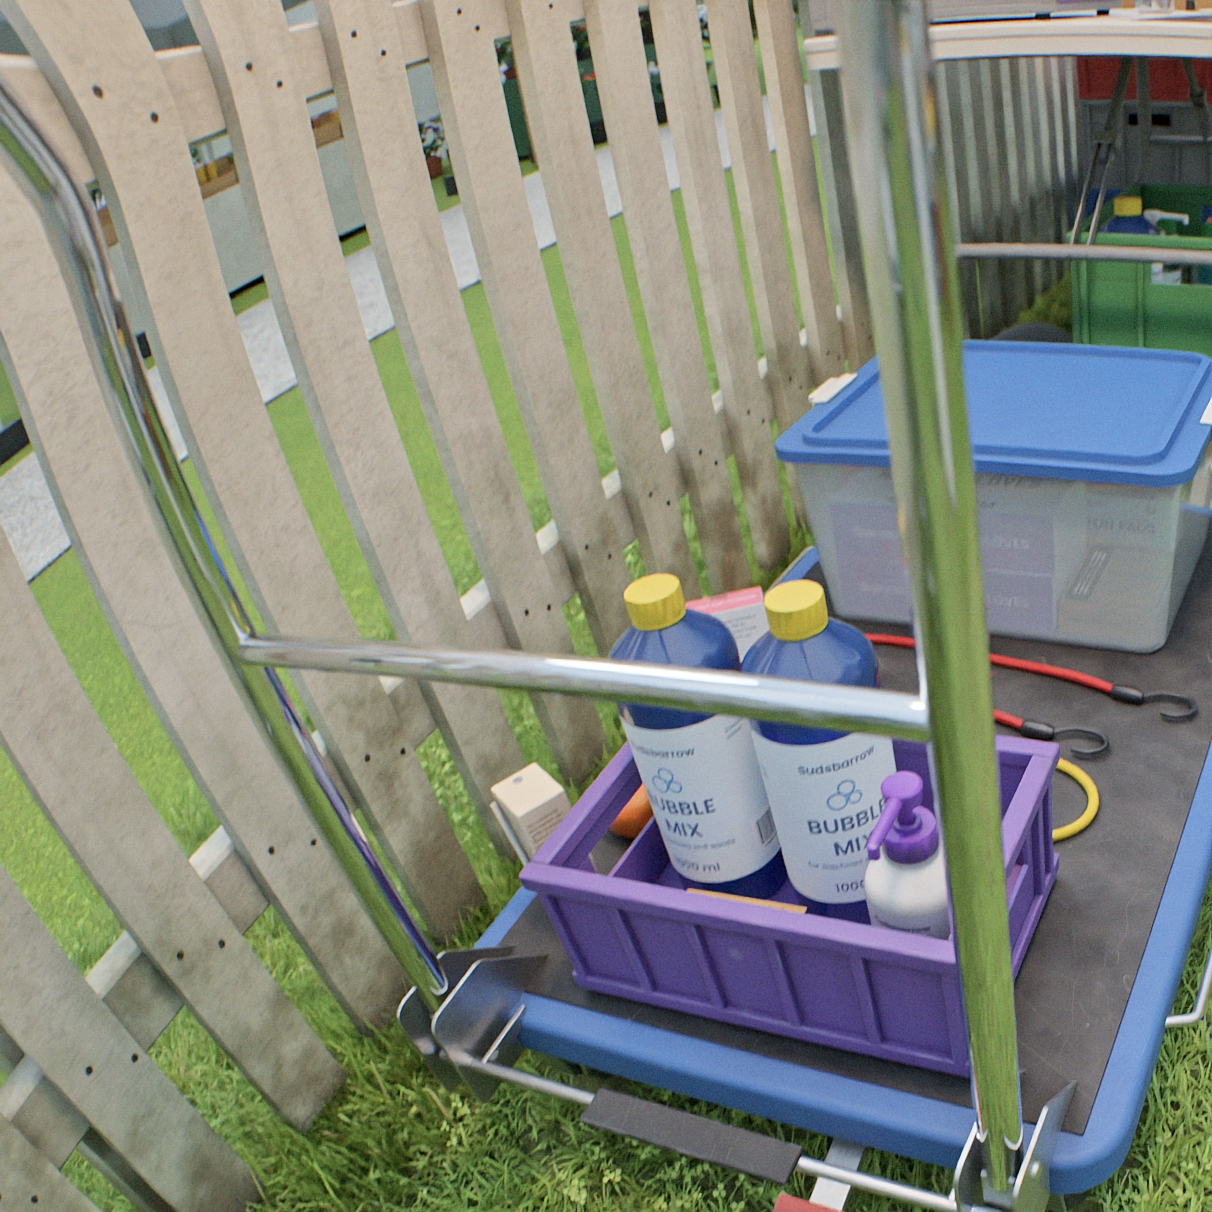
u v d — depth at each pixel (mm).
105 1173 794
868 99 231
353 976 914
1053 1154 656
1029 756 718
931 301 273
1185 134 1946
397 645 468
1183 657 982
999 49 960
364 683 855
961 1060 673
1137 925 769
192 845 1249
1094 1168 661
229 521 686
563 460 1016
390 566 849
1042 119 2009
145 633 644
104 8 434
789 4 1090
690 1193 859
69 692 596
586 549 1085
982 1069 531
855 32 217
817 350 1425
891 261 264
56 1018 634
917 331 279
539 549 1019
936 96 235
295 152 600
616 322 1027
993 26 939
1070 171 2221
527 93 805
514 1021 762
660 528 1196
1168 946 756
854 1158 745
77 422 532
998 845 429
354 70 607
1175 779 869
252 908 814
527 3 731
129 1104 706
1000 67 1723
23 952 600
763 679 411
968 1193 618
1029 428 911
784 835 718
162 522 441
